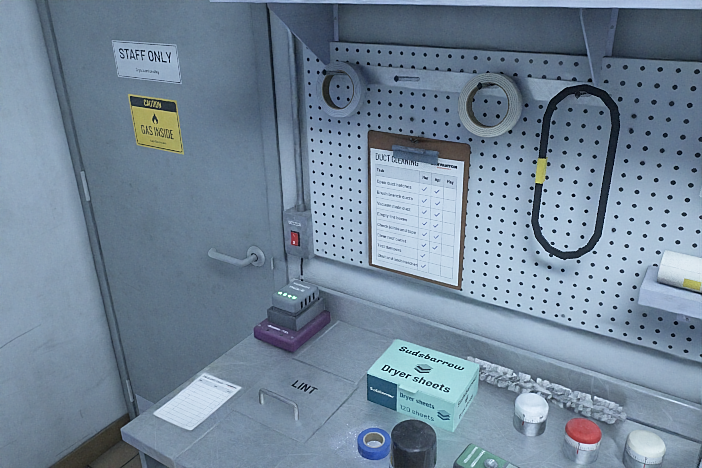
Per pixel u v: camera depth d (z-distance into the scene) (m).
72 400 2.138
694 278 0.918
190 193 1.675
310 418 1.164
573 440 1.039
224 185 1.586
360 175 1.300
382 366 1.204
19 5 1.704
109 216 1.945
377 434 1.104
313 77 1.274
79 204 1.999
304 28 1.143
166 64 1.540
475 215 1.180
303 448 1.099
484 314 1.279
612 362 1.157
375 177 1.262
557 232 1.099
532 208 1.063
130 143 1.744
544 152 1.015
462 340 1.304
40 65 1.791
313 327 1.420
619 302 1.082
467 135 1.128
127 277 2.019
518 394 1.226
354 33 1.207
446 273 1.250
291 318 1.385
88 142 1.859
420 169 1.195
